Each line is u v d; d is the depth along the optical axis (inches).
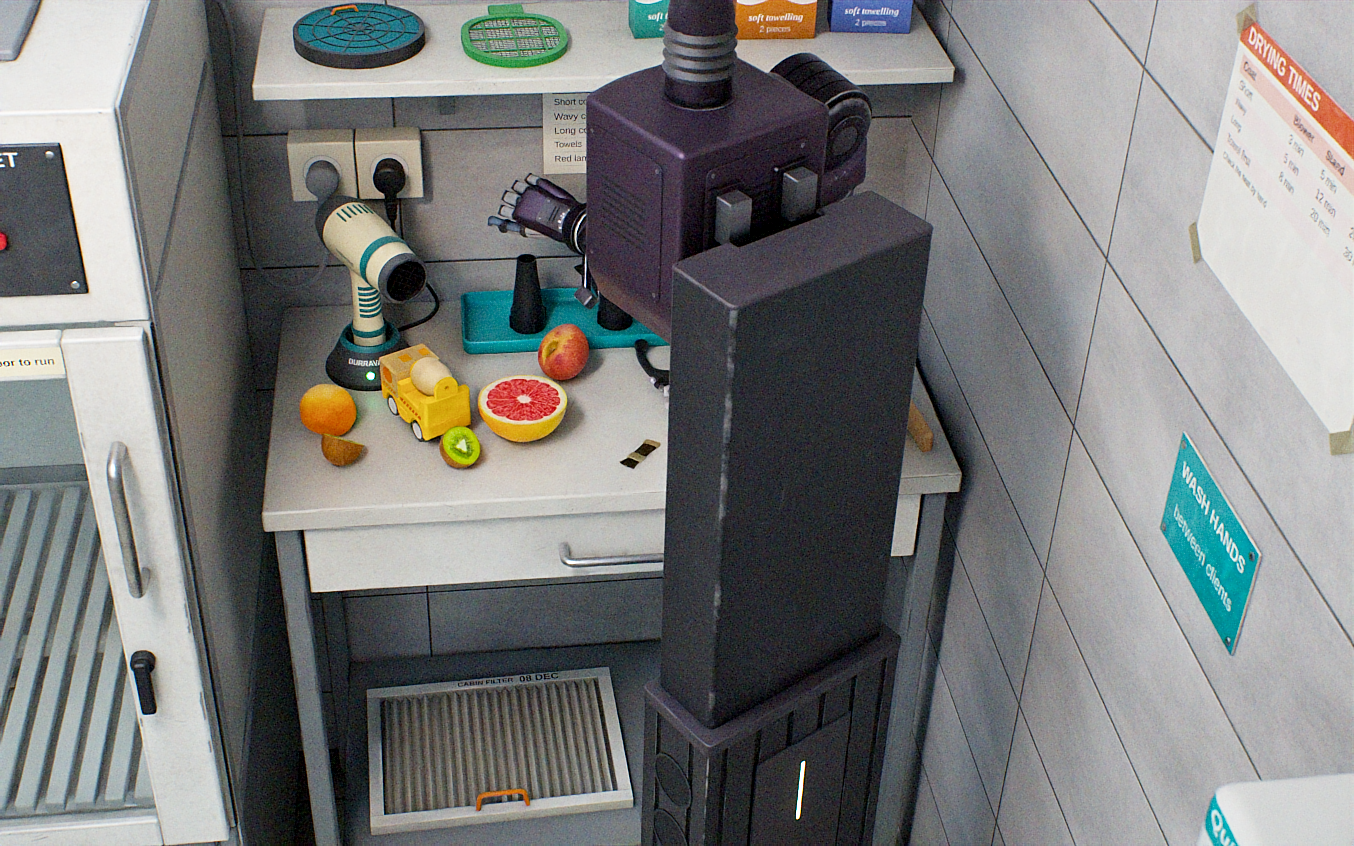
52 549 94.40
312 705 88.94
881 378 63.88
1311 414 51.52
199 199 79.97
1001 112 79.02
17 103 60.65
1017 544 79.84
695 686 67.54
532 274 92.08
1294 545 52.99
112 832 79.57
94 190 62.20
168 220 71.02
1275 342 53.44
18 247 62.89
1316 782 38.57
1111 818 69.62
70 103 60.80
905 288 62.19
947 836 94.47
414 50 81.87
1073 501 72.16
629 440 86.48
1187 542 60.53
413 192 91.12
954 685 91.58
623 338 92.69
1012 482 80.12
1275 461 53.96
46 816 79.52
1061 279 72.27
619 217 62.62
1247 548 55.88
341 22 83.19
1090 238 68.73
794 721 70.38
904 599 91.61
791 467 62.96
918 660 92.99
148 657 73.43
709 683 66.59
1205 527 58.99
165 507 69.58
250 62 87.62
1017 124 76.88
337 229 85.69
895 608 103.56
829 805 75.40
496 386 86.44
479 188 93.39
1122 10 64.33
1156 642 64.11
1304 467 52.11
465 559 84.66
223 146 90.02
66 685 88.20
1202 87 57.84
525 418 84.29
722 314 57.39
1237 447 56.57
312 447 85.10
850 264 59.51
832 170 67.80
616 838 99.34
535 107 91.13
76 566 93.34
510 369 91.19
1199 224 58.47
